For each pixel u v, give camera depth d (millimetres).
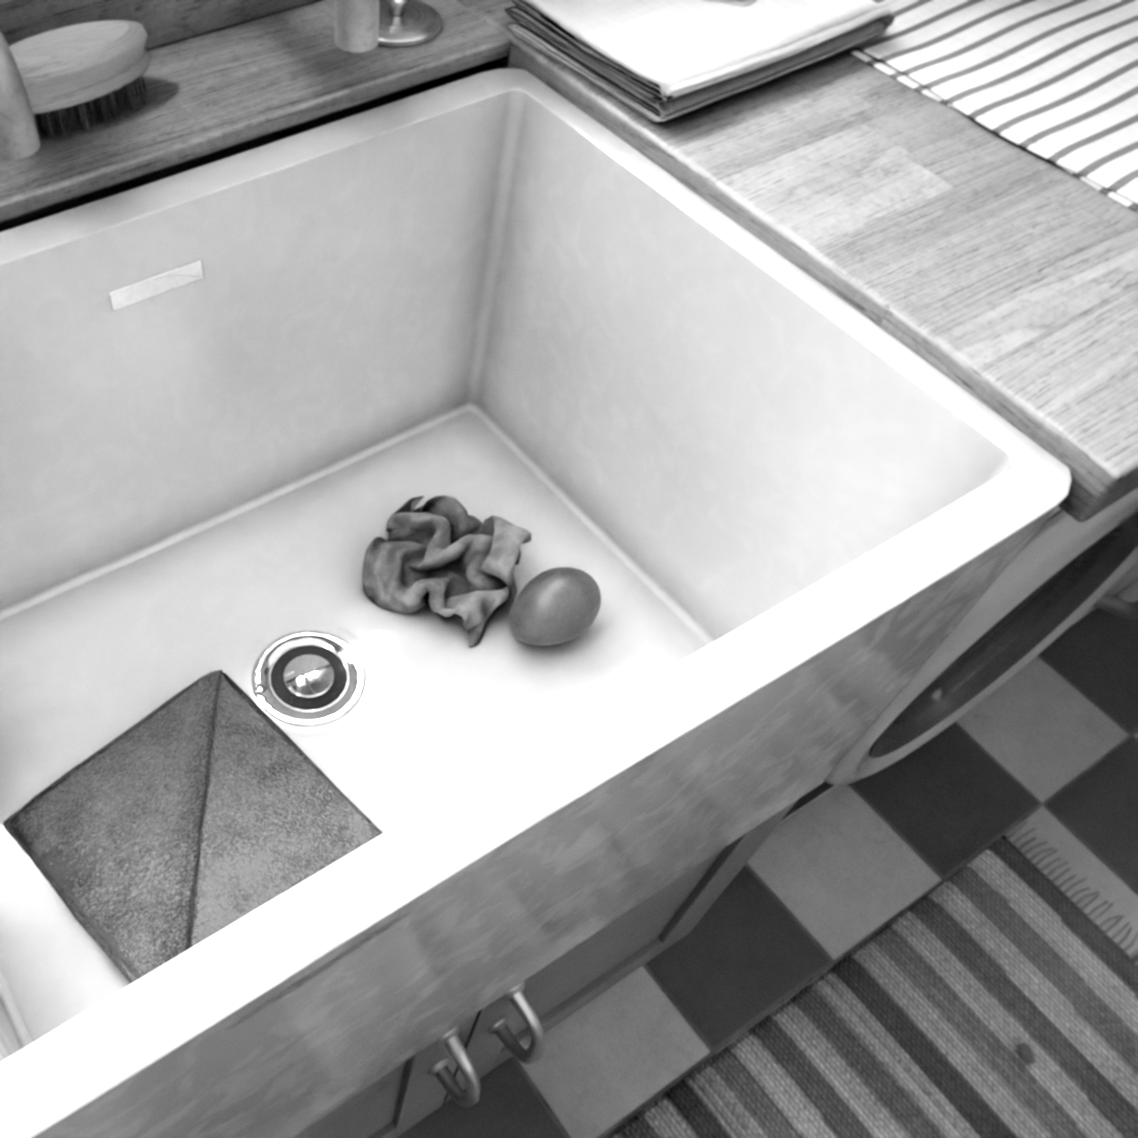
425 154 773
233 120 718
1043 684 1541
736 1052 1241
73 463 798
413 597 853
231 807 767
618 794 487
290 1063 516
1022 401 573
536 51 775
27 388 728
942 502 622
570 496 946
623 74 716
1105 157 702
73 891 725
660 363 774
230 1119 533
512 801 450
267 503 944
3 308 675
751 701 495
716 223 684
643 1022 1264
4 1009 683
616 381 824
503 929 567
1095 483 556
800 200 673
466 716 821
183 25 768
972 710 1514
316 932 417
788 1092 1216
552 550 917
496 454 982
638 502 866
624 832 556
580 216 779
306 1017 468
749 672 489
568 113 755
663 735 469
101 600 880
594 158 742
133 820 756
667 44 731
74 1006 694
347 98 745
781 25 748
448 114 759
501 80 780
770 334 676
